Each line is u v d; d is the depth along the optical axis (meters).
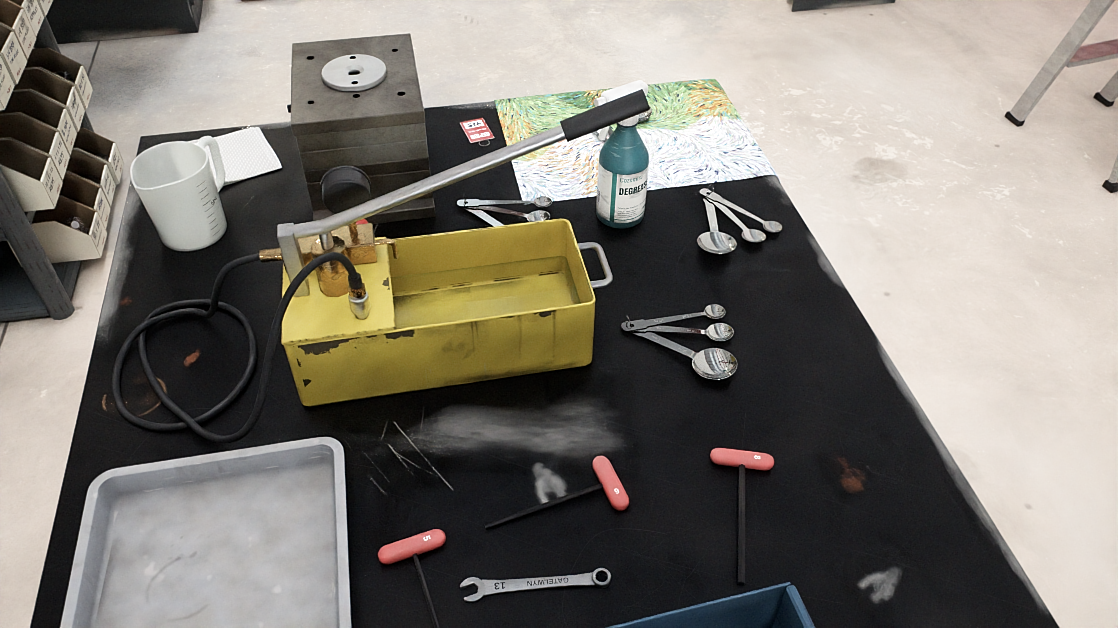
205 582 1.001
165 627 0.963
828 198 2.959
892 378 1.237
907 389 1.222
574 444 1.150
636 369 1.243
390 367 1.162
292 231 1.082
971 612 0.993
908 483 1.114
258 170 1.555
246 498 1.080
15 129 2.421
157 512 1.065
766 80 3.491
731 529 1.064
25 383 2.349
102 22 3.595
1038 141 3.214
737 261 1.407
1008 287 2.662
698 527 1.065
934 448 1.153
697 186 1.545
